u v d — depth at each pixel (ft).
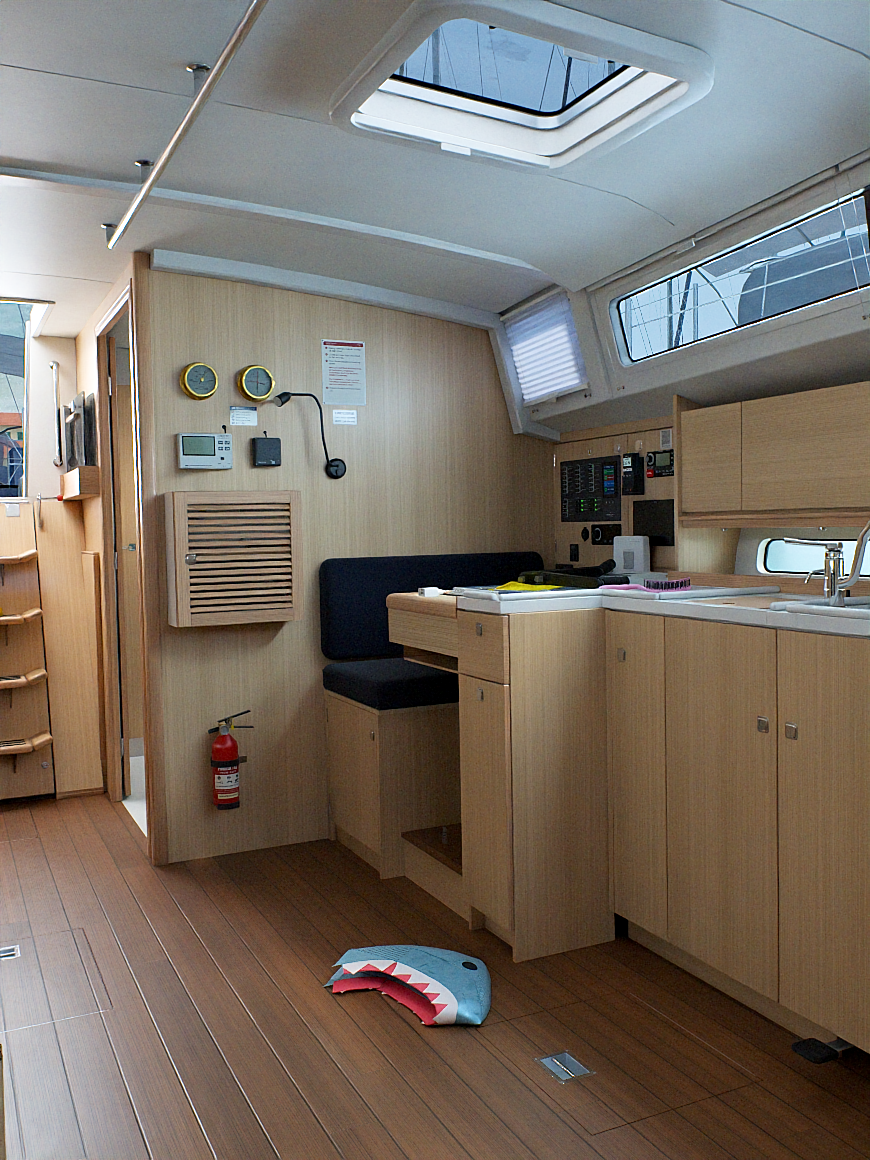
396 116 7.390
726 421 9.746
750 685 7.255
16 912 9.922
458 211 9.273
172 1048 7.255
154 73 6.727
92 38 6.249
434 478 12.510
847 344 8.060
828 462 8.655
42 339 15.540
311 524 11.864
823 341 8.118
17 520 15.298
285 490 11.719
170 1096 6.640
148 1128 6.290
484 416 12.773
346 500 12.036
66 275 11.957
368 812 10.882
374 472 12.175
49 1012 7.839
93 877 10.879
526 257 10.383
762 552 10.454
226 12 5.962
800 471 8.938
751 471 9.472
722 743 7.539
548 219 9.294
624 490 11.623
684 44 6.197
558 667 8.625
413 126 7.429
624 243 9.470
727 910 7.560
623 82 7.085
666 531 11.164
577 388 11.413
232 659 11.522
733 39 6.129
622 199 8.694
